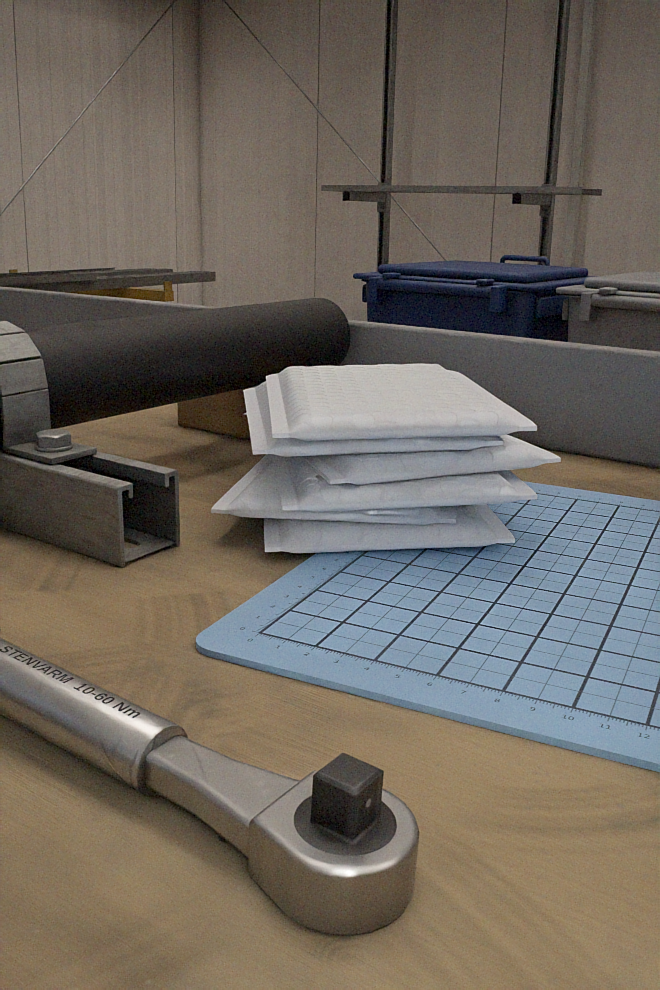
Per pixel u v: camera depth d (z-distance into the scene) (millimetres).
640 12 3648
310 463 470
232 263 5139
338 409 454
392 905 223
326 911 219
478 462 465
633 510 545
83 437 700
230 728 312
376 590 421
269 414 515
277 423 449
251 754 297
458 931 224
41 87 4187
